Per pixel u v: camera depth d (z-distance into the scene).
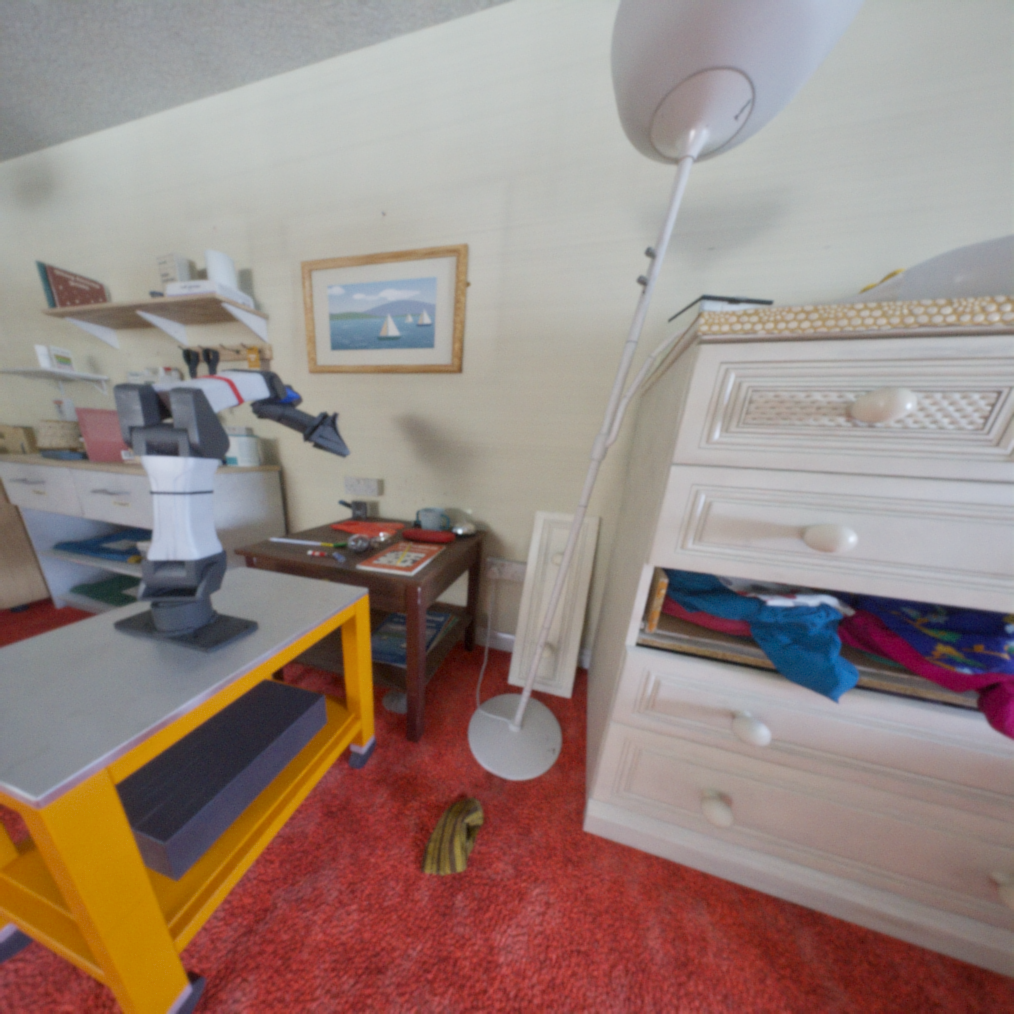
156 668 0.392
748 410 0.397
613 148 0.745
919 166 0.628
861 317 0.339
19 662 0.391
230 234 1.064
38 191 1.237
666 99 0.432
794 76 0.408
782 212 0.696
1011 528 0.358
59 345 1.429
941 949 0.493
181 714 0.340
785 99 0.436
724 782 0.537
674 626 0.532
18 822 0.600
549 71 0.740
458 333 0.927
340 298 1.010
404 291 0.951
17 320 1.462
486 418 0.990
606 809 0.615
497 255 0.866
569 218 0.802
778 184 0.687
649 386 0.714
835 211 0.674
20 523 1.224
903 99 0.612
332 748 0.614
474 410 0.993
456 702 0.931
